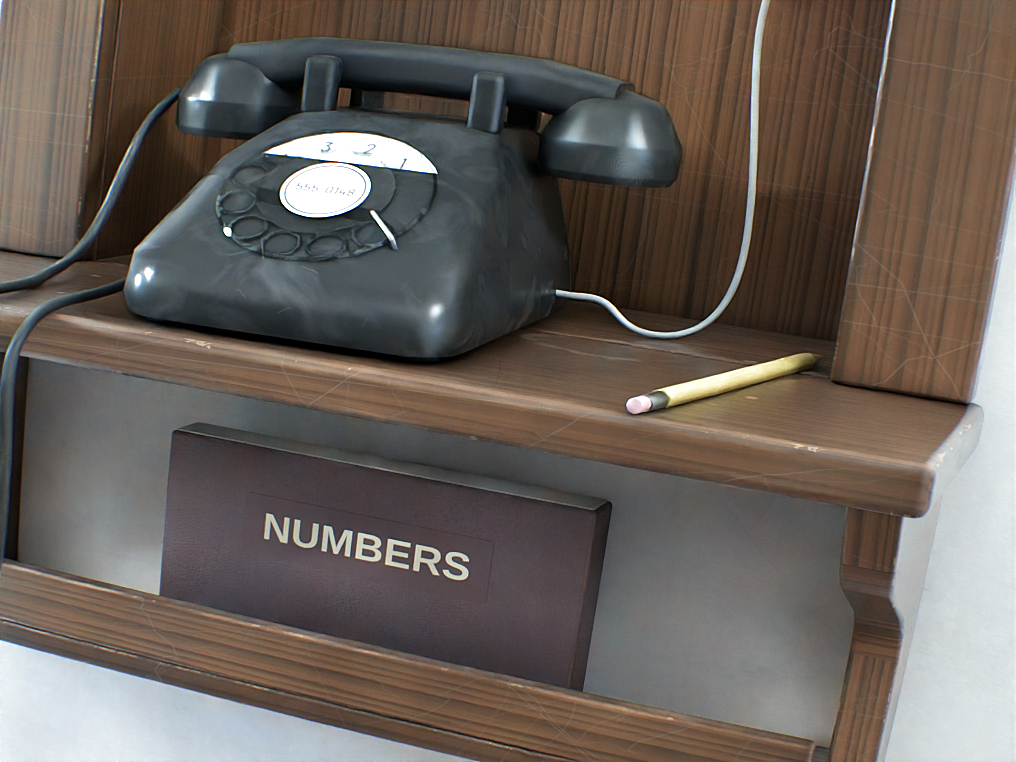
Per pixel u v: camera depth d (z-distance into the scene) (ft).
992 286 2.298
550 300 2.591
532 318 2.536
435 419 2.159
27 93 2.723
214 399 2.769
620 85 2.491
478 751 2.450
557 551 2.455
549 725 2.406
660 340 2.585
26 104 2.727
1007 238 2.327
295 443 2.616
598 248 2.836
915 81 2.277
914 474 1.979
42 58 2.703
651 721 2.355
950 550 2.429
